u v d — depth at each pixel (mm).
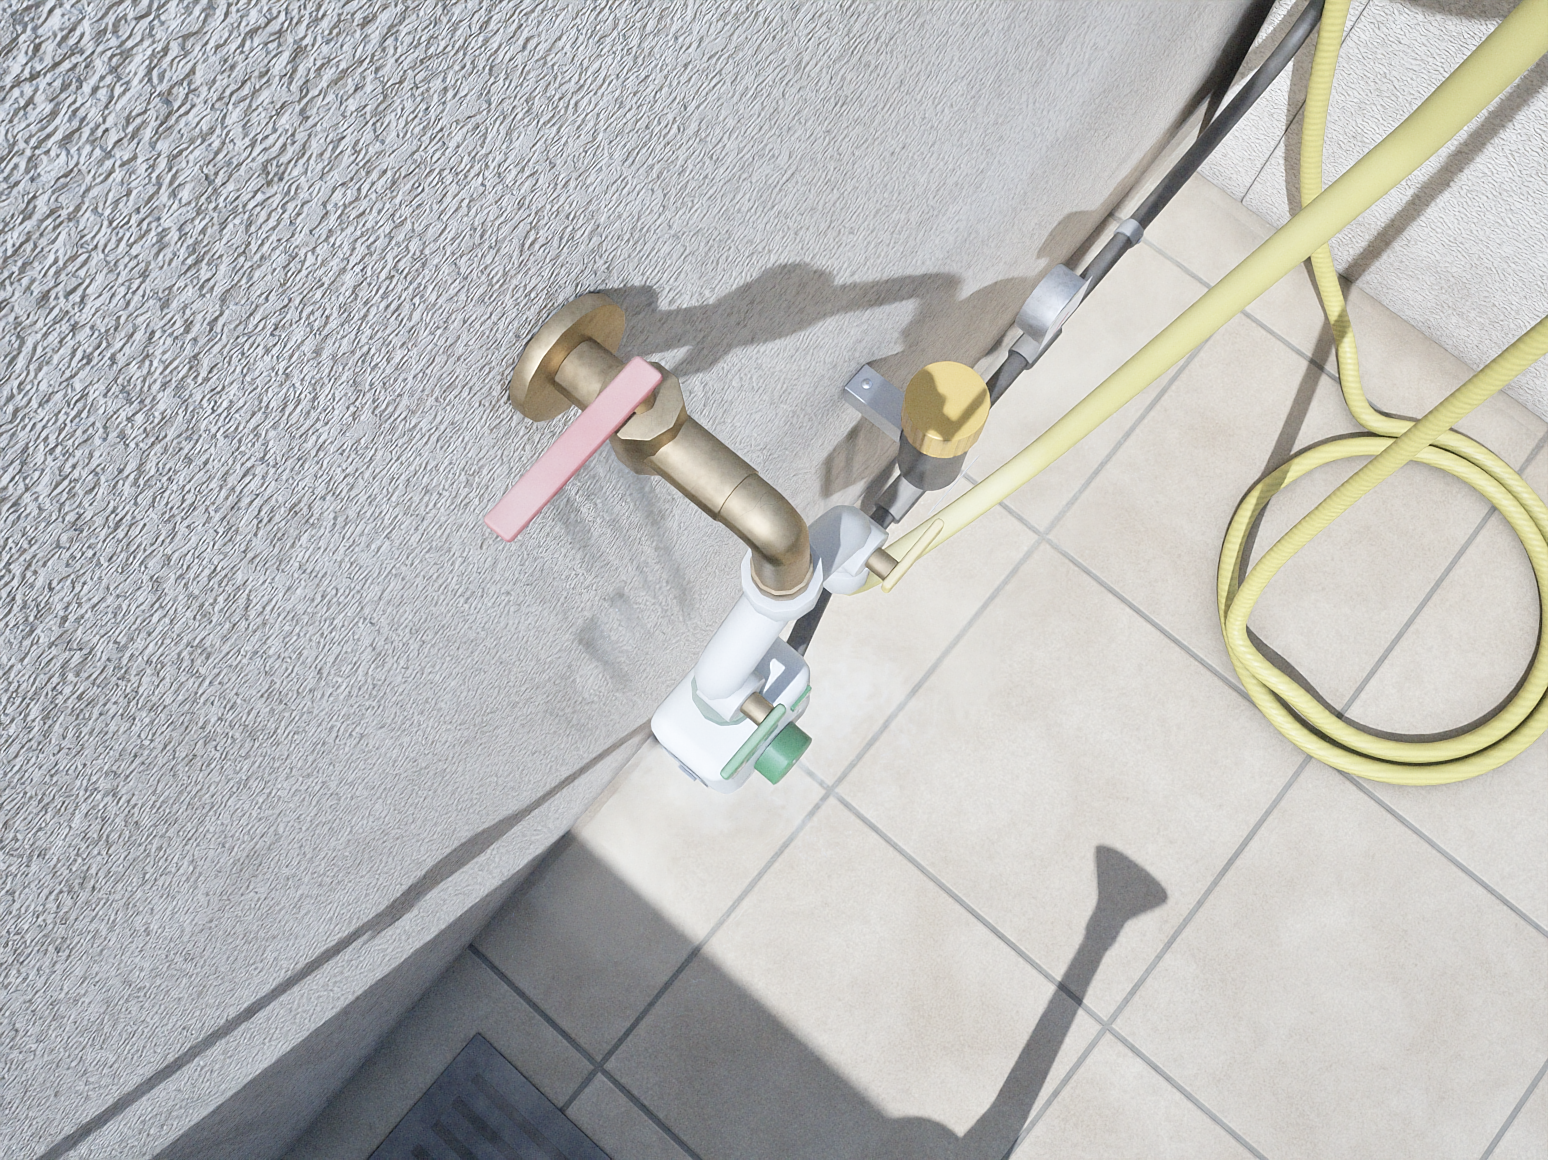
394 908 839
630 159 420
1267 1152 1100
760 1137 1111
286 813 564
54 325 265
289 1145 1100
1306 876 1157
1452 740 1169
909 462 874
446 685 625
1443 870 1156
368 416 395
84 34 225
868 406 877
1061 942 1147
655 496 697
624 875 1168
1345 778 1178
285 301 323
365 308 354
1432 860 1158
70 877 437
